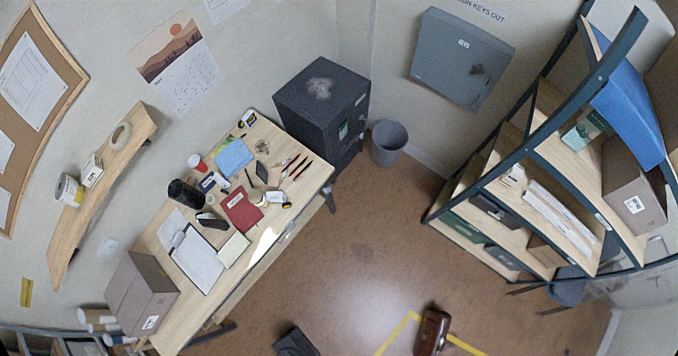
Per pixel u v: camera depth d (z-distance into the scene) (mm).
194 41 751
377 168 2086
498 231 1256
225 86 1044
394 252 1766
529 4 592
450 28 875
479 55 878
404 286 1643
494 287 1562
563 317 1283
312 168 1120
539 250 1064
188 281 883
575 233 808
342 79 1366
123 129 615
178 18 627
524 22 670
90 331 576
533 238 1168
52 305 371
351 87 1335
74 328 518
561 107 453
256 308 1588
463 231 1607
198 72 861
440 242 1777
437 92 1364
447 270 1672
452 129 1518
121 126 599
